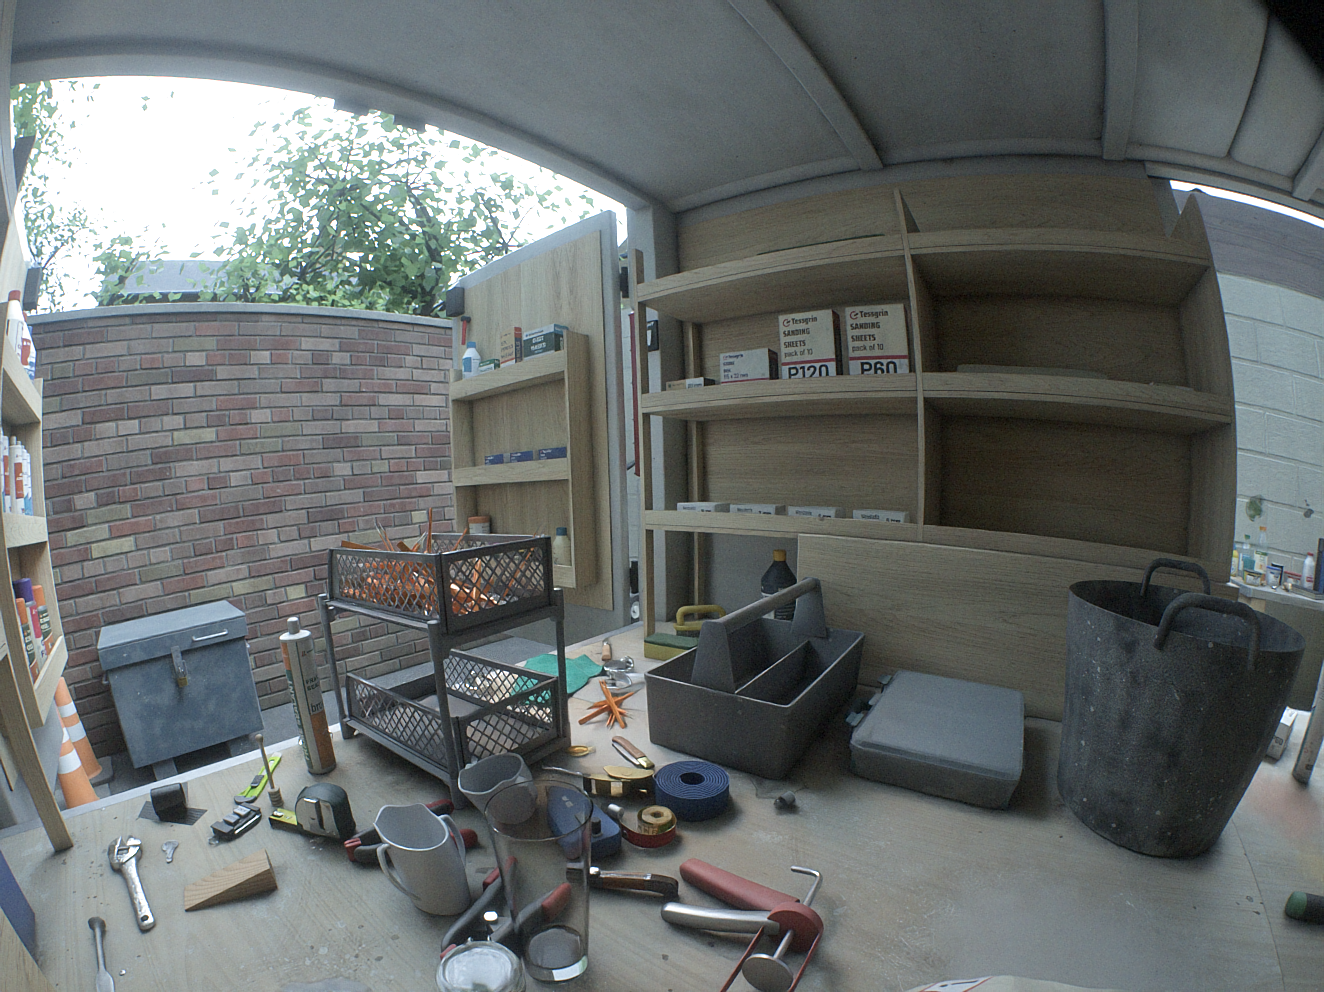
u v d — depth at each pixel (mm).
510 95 797
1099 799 467
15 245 552
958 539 875
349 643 2795
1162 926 291
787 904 428
